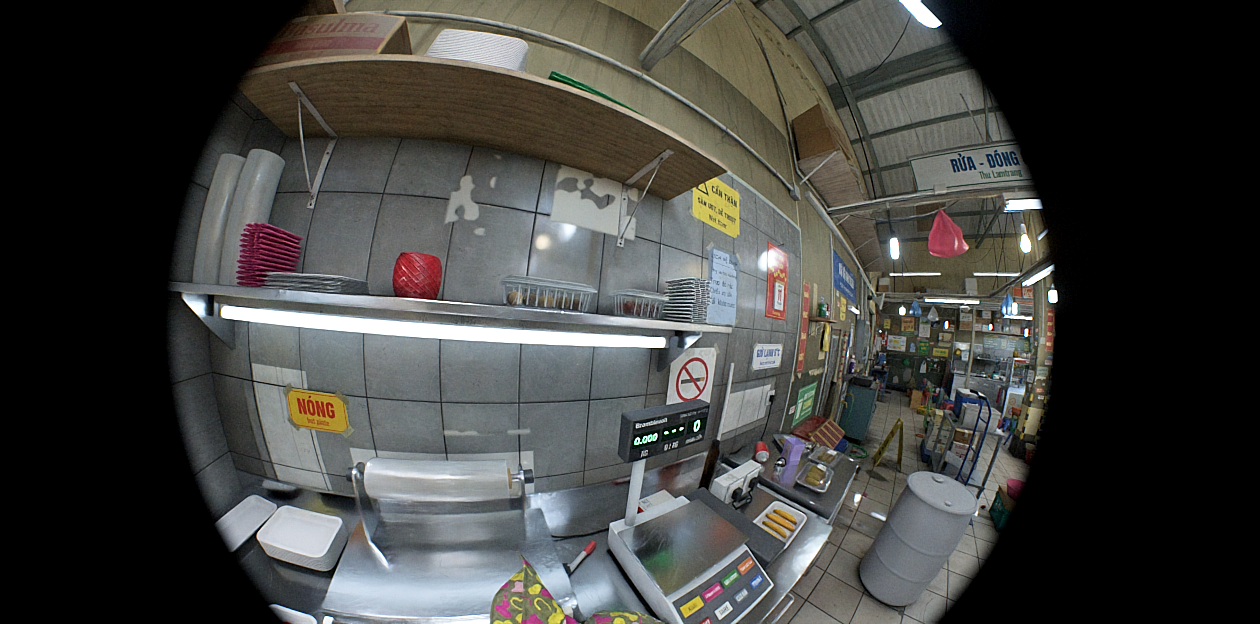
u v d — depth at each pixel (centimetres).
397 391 44.2
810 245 140.5
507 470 43.9
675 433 51.0
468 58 27.4
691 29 81.7
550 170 57.6
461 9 34.8
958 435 106.7
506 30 44.2
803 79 187.7
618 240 68.0
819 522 49.2
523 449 59.4
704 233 84.4
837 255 181.7
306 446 30.4
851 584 55.1
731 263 92.5
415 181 42.4
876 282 413.1
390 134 35.9
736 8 113.3
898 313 469.7
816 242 147.8
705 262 85.2
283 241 22.3
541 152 52.7
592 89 38.2
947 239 65.0
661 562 36.3
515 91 31.8
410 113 31.5
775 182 114.1
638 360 74.2
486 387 54.6
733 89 96.9
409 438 45.4
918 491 50.4
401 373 44.7
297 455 28.4
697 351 85.5
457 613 18.6
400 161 39.7
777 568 32.7
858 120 168.6
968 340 257.6
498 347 55.5
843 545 85.9
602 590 36.4
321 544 19.1
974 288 185.5
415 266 34.5
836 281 179.2
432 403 48.4
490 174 50.8
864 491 131.7
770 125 115.7
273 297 17.8
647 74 69.9
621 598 34.4
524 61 35.2
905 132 213.1
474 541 35.4
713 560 35.4
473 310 35.3
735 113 96.4
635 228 70.7
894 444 193.2
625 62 65.1
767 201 106.7
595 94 38.5
